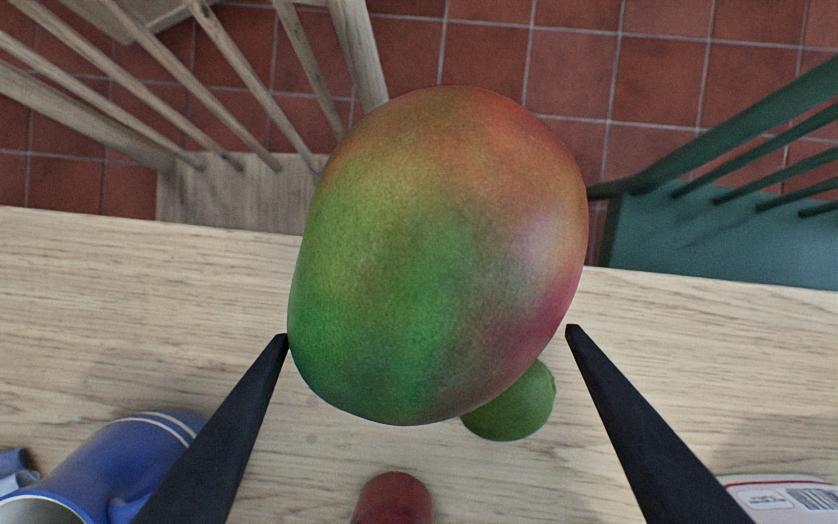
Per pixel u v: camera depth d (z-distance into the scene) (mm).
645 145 1038
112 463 238
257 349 318
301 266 125
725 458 303
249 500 324
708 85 1025
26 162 1126
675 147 1035
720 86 1023
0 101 1122
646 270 607
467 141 109
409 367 108
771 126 366
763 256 598
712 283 299
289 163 629
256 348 318
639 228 606
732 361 300
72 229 322
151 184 1109
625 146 1041
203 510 87
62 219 322
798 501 263
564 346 306
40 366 328
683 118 1031
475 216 102
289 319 128
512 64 1047
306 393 318
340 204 115
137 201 1113
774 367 299
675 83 1029
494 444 312
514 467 312
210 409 322
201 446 100
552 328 122
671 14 1023
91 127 487
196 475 93
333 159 128
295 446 320
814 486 278
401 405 115
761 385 300
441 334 104
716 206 599
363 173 113
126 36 955
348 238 110
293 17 303
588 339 129
